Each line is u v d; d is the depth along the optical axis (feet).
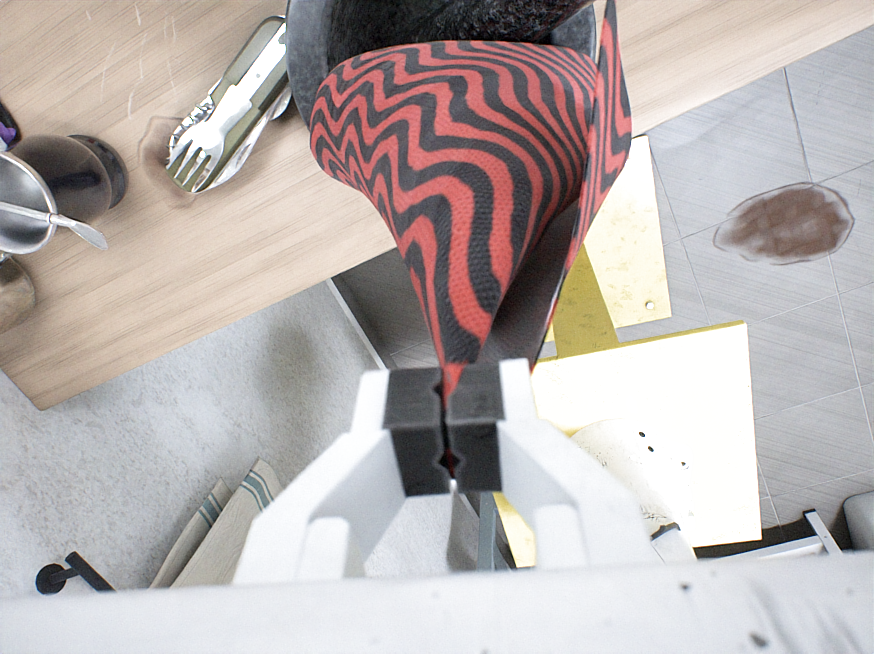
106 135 1.666
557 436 0.282
